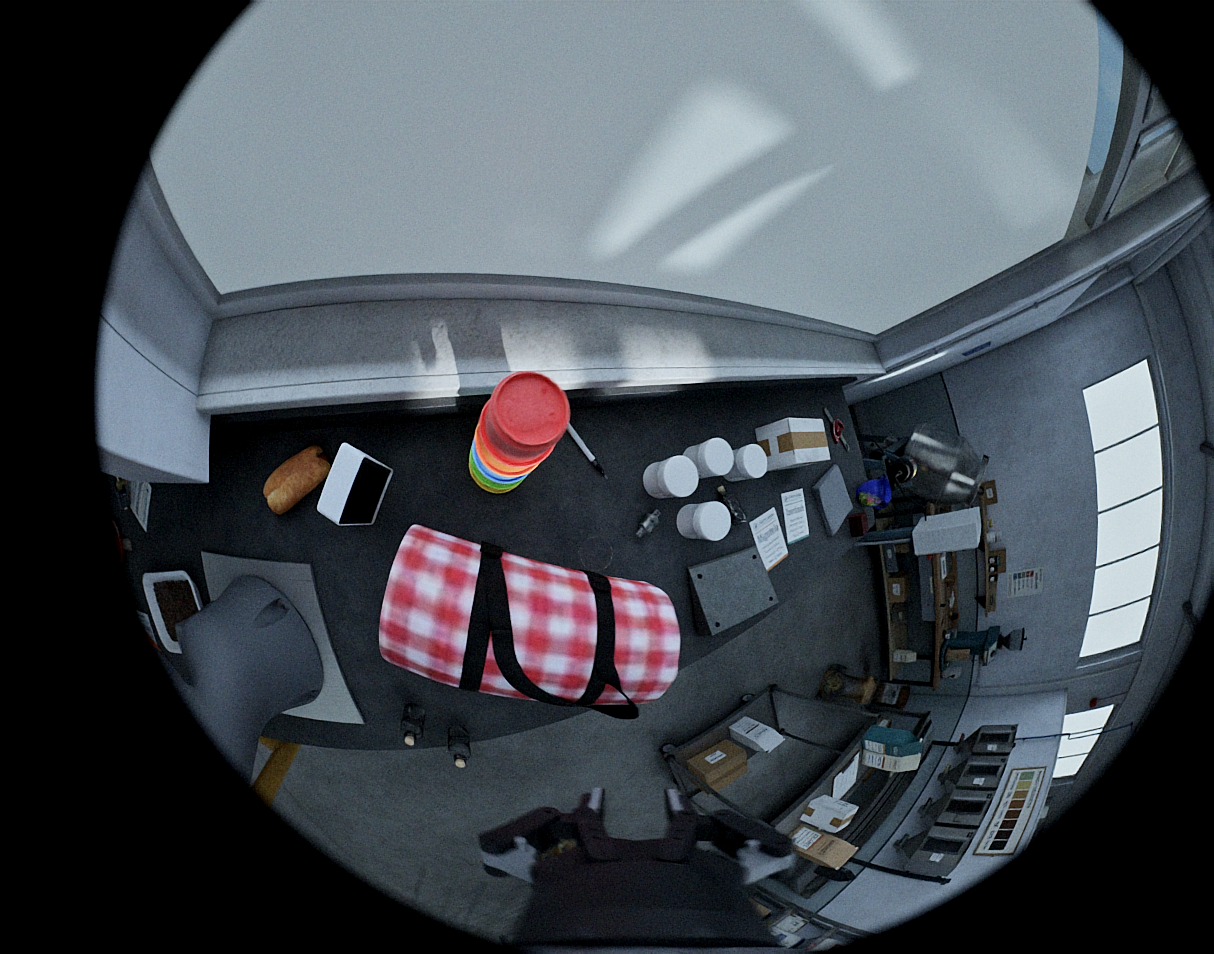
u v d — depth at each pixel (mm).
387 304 342
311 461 292
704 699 1359
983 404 2039
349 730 156
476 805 497
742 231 461
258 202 106
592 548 557
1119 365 850
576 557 535
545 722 374
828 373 905
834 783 626
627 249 451
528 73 167
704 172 334
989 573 1743
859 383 1387
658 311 610
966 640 1660
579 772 862
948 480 1275
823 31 150
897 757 617
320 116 93
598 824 58
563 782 793
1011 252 591
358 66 79
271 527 231
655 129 263
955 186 356
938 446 1372
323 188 159
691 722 1262
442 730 269
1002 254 604
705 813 740
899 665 2194
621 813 792
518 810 582
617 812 788
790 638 1814
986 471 1999
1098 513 992
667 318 617
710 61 191
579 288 487
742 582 661
